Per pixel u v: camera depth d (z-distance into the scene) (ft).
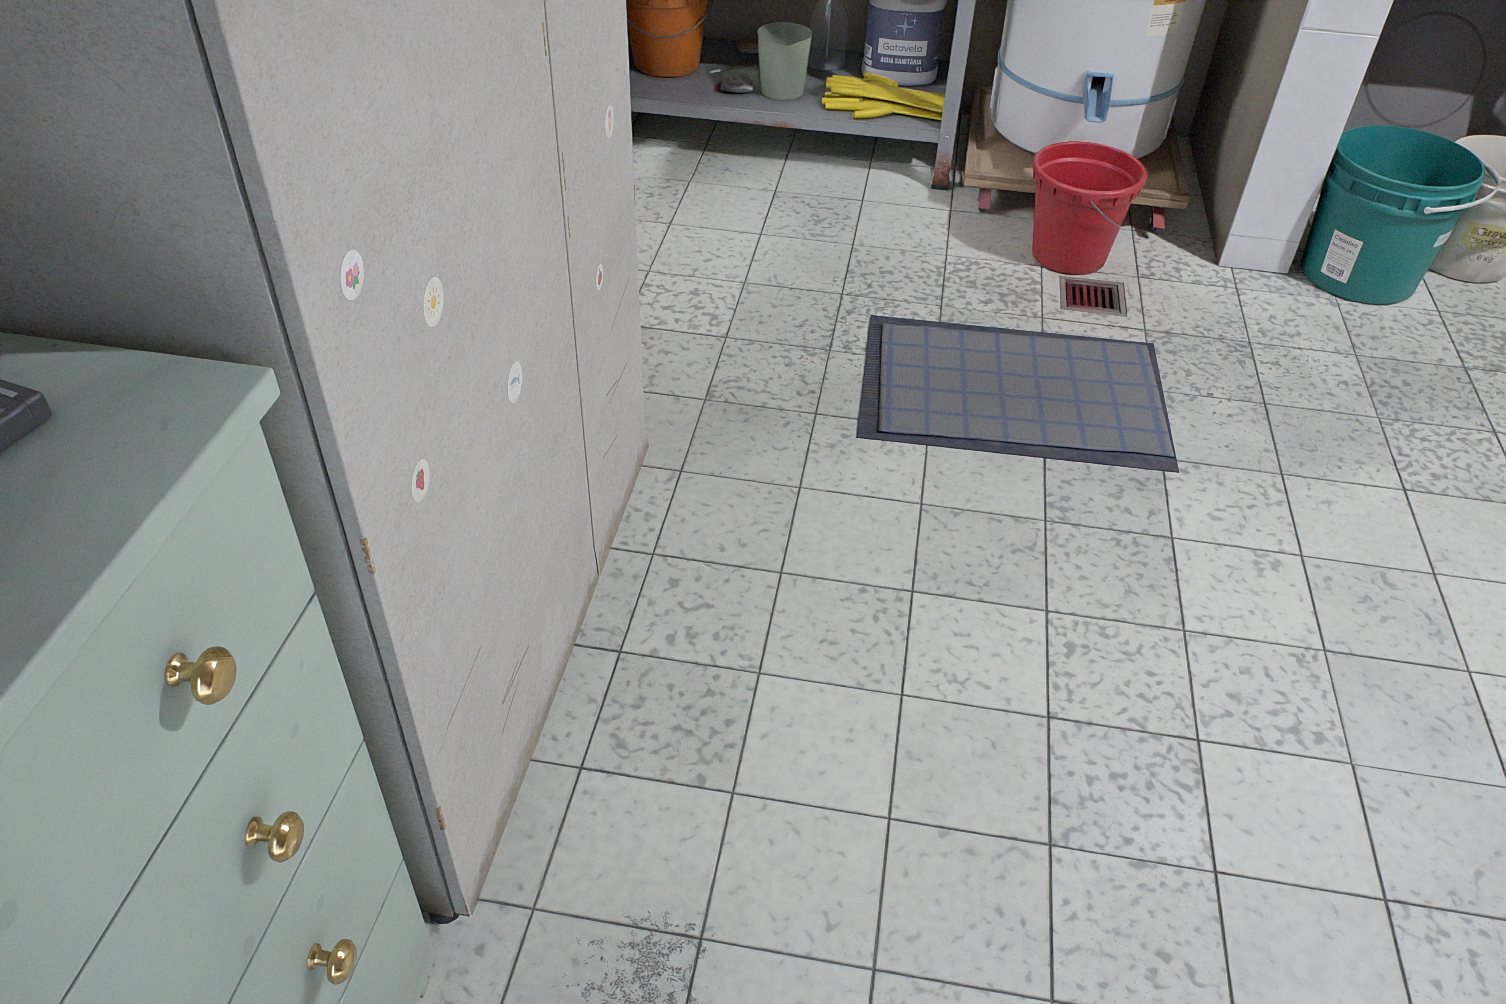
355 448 2.723
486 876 4.185
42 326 2.537
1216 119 8.663
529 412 3.985
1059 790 4.883
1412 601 5.752
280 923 2.843
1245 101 7.917
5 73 2.131
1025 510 6.153
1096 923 4.450
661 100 8.647
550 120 3.782
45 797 1.941
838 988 4.236
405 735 3.385
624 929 4.375
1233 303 7.699
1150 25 7.528
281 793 2.757
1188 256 8.125
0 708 1.756
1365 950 4.404
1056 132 8.096
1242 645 5.505
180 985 2.434
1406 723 5.198
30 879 1.932
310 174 2.356
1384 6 6.778
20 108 2.176
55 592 1.919
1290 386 7.037
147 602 2.142
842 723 5.102
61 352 2.401
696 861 4.591
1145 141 8.180
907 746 5.023
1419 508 6.258
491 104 3.262
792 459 6.399
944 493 6.231
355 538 2.841
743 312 7.444
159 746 2.242
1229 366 7.170
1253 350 7.305
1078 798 4.857
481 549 3.691
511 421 3.810
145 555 2.053
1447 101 8.661
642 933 4.366
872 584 5.723
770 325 7.347
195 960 2.479
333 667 2.938
